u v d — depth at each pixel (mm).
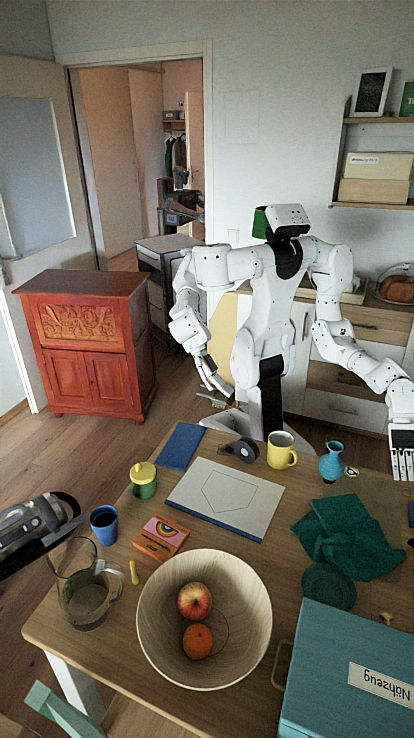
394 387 1244
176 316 1325
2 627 1604
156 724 978
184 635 833
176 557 936
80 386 2572
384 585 960
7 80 2119
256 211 2299
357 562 1005
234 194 2483
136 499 1196
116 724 980
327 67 1999
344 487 1212
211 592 933
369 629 744
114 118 5314
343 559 1002
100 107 5031
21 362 2570
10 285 2364
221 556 942
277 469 1285
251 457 1281
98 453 2437
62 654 850
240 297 2353
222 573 938
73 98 2613
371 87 1883
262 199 2432
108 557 1039
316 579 969
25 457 2421
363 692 662
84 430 2621
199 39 2156
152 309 3390
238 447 1305
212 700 777
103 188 5383
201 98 5642
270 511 1142
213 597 928
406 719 630
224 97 2245
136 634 881
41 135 2429
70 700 1092
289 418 2678
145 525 1095
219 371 2979
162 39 2226
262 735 730
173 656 818
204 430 1442
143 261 3355
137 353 2429
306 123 2151
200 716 756
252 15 2015
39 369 2540
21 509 1734
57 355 2459
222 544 1063
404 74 1896
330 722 630
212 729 739
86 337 2367
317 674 685
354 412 2391
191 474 1268
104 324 2302
